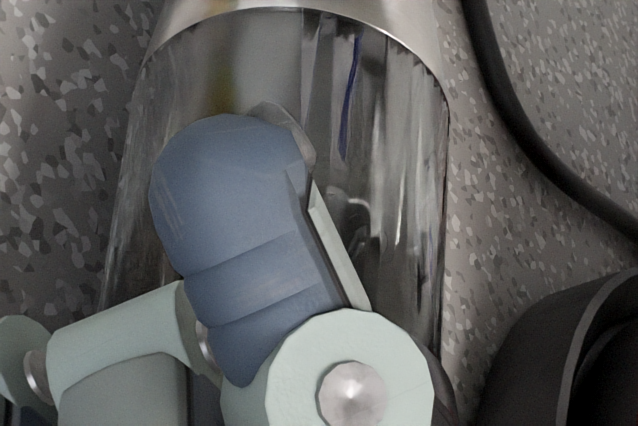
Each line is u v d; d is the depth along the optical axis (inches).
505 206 14.84
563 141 16.37
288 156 4.98
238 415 5.11
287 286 4.88
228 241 4.87
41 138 10.01
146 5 11.36
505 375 13.22
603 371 13.33
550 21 17.12
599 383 13.19
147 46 11.21
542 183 15.64
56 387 5.52
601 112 17.43
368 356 4.91
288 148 4.99
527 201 15.25
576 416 13.26
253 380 4.95
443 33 14.98
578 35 17.62
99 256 10.09
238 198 4.87
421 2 10.39
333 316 4.89
